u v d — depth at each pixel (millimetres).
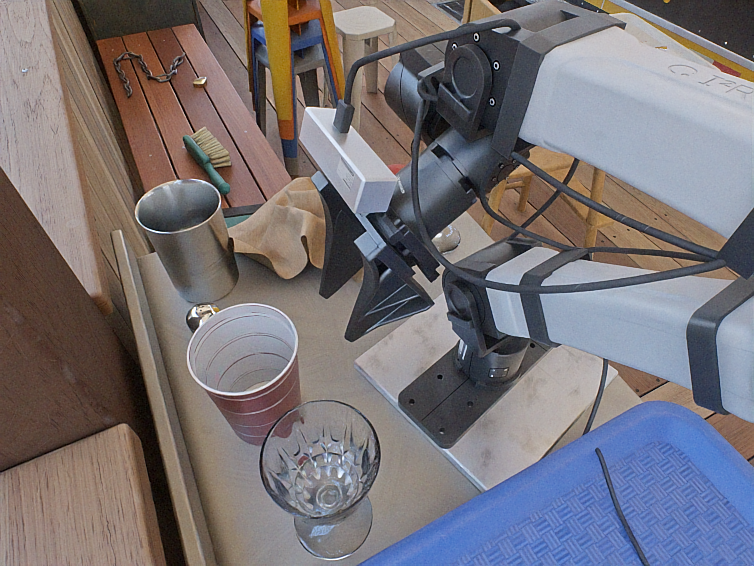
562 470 426
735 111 210
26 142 622
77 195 557
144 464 389
